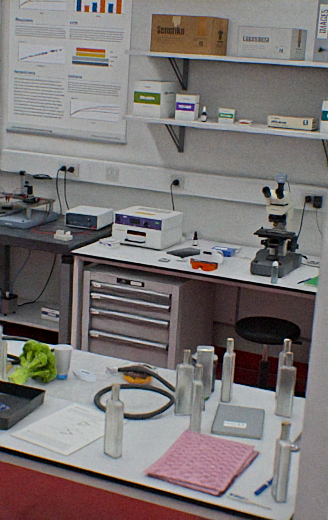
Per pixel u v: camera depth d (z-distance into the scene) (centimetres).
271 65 485.4
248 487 230.2
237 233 514.0
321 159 484.9
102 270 478.6
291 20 475.9
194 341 490.6
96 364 310.9
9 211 522.0
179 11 500.4
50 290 575.2
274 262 431.4
